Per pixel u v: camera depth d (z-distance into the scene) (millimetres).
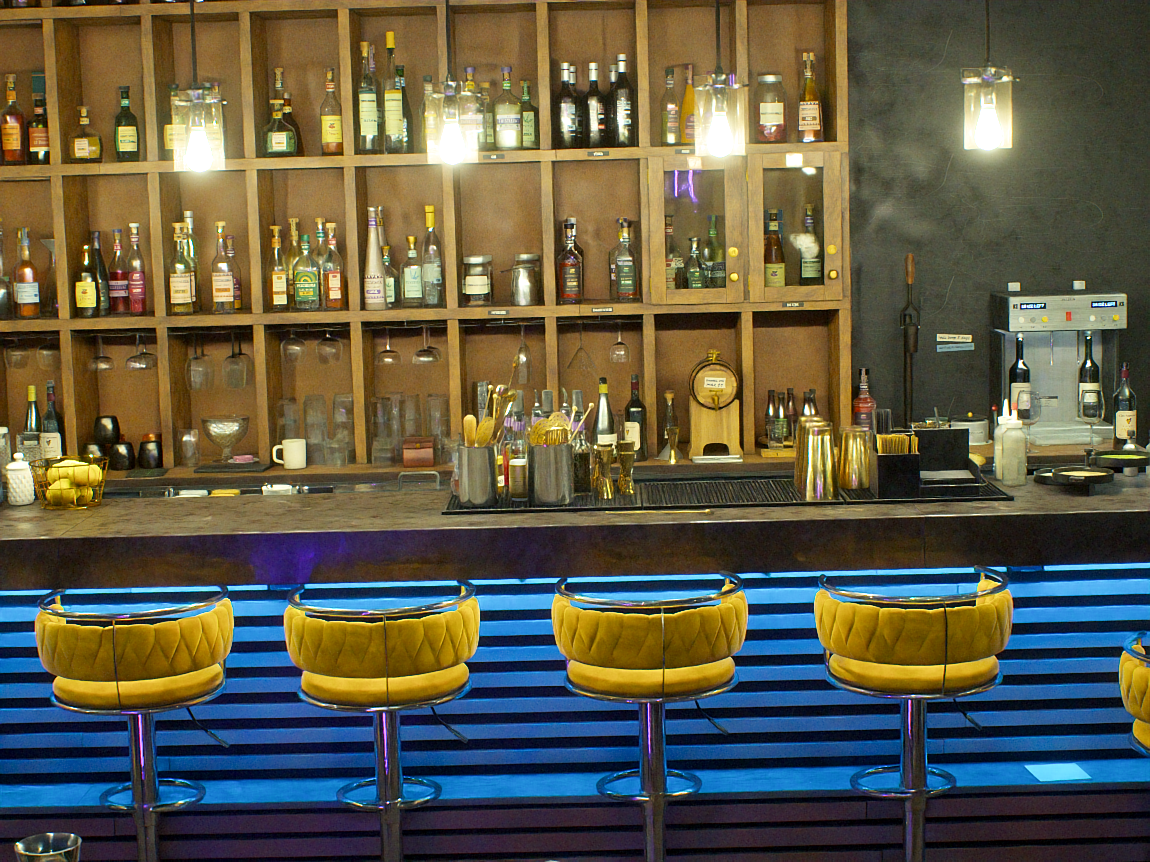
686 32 6958
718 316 7080
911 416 7023
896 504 4591
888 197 7064
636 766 4705
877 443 4649
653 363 6769
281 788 4637
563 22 6959
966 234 7076
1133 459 4710
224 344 7117
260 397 6802
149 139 6698
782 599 4632
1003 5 6975
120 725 4710
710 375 6654
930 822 4536
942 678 4084
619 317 7085
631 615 4055
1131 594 4637
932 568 4441
